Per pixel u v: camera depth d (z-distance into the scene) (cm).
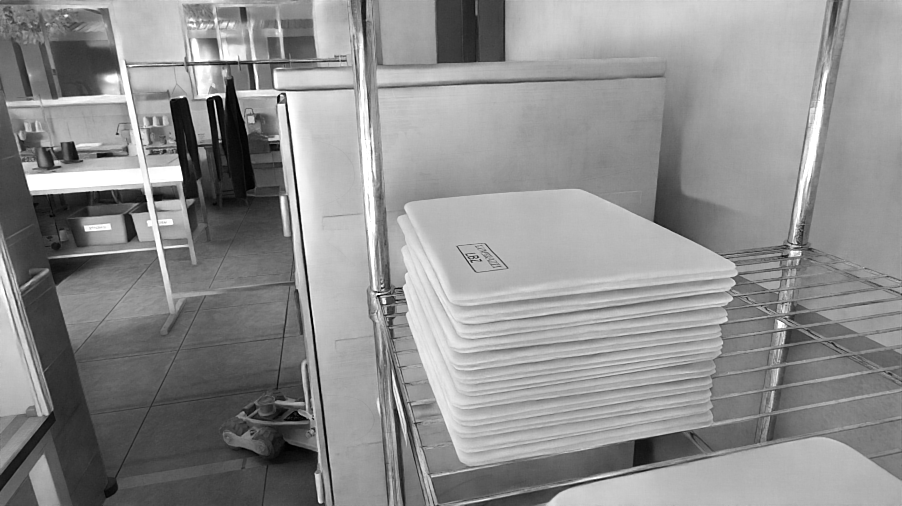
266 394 260.9
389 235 85.5
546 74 83.5
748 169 90.0
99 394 289.8
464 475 102.3
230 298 408.1
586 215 47.6
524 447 36.8
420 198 84.9
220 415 268.8
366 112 58.6
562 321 33.9
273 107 731.5
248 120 683.3
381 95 79.1
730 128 93.0
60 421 169.8
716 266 35.5
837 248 75.5
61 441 169.2
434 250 40.2
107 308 397.1
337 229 83.2
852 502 18.9
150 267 479.3
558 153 87.6
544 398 36.1
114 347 339.6
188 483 224.7
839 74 72.7
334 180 81.2
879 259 69.8
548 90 84.3
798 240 76.6
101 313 389.0
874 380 72.0
